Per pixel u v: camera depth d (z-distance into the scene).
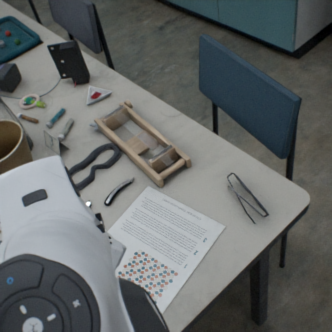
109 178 1.013
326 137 1.939
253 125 1.148
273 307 1.479
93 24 1.492
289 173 1.182
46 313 0.214
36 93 1.291
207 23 2.732
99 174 1.027
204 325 1.480
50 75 1.341
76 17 1.571
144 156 1.040
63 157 1.087
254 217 0.873
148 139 0.997
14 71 1.306
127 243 0.883
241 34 2.570
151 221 0.908
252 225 0.862
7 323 0.211
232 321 1.472
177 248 0.855
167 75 2.447
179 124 1.093
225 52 1.125
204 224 0.881
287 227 0.856
